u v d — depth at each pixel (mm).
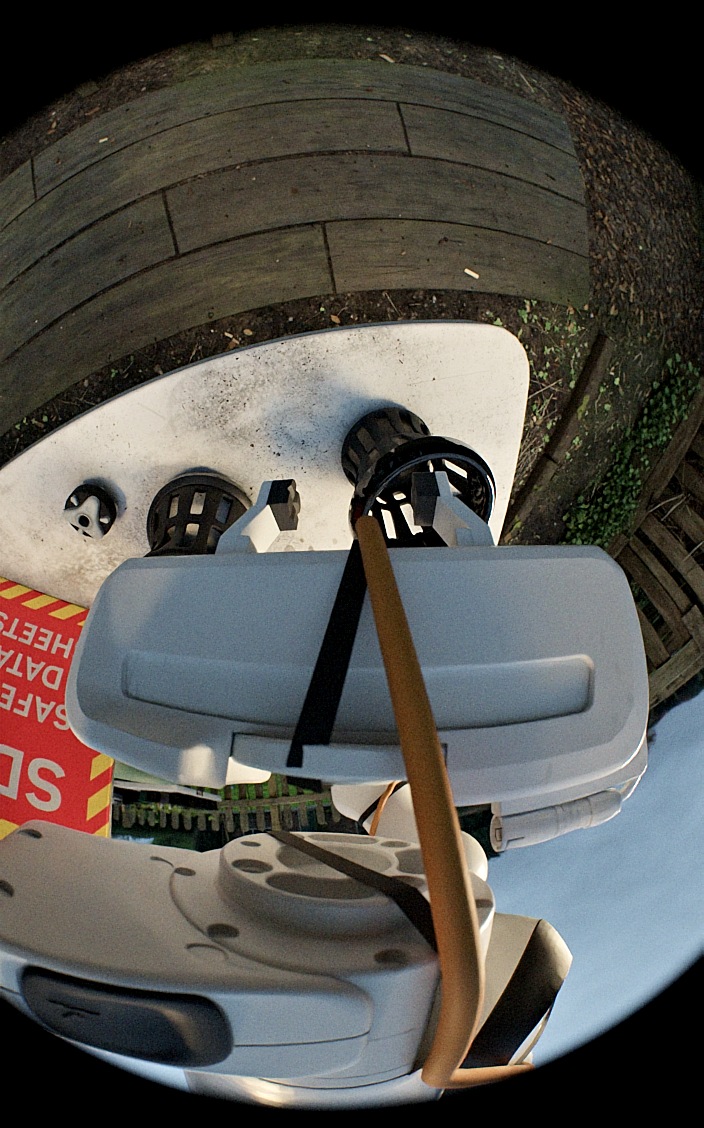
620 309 631
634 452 1134
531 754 56
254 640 85
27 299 420
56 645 283
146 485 250
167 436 225
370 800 311
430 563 89
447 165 359
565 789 58
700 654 719
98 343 619
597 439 1085
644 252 386
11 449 730
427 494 117
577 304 657
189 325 666
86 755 230
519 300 684
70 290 470
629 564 1208
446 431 260
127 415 203
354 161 369
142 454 230
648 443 981
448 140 282
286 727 71
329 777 52
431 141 295
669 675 868
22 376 581
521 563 84
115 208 340
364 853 72
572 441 1089
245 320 695
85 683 78
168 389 199
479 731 63
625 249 415
